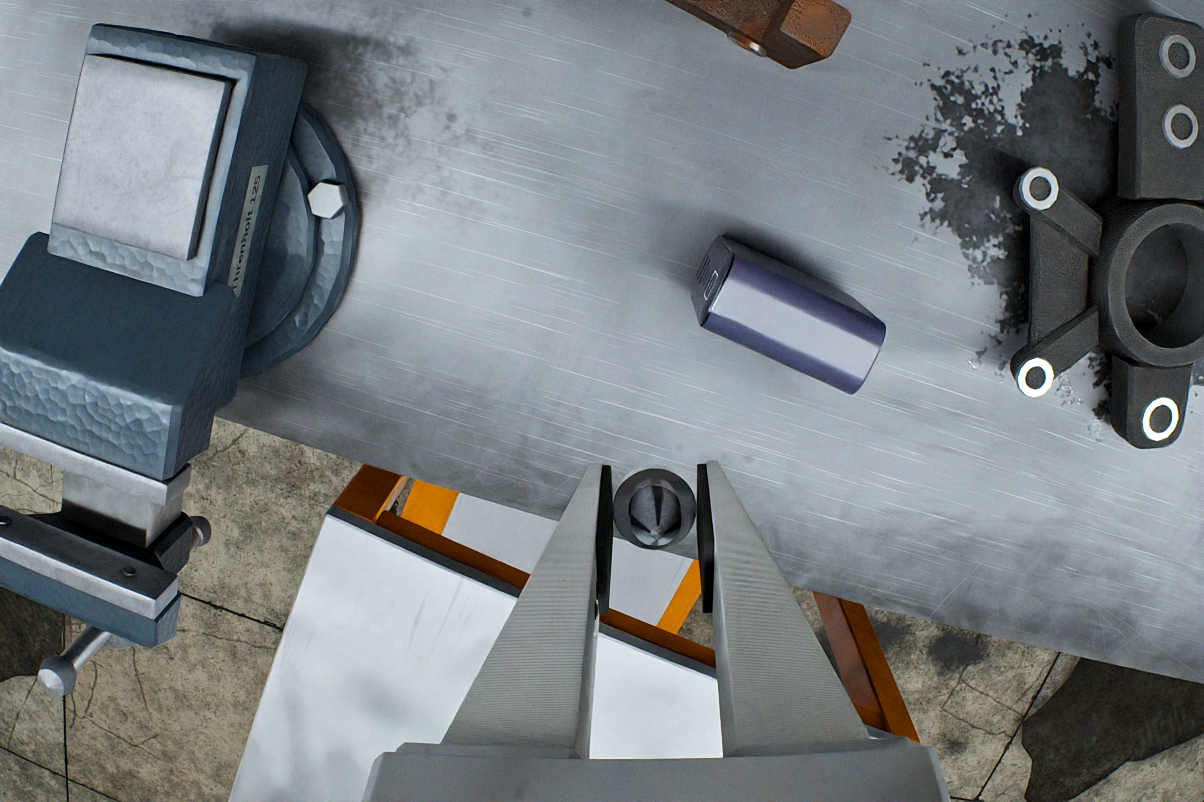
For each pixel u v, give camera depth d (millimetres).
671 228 519
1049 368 495
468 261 529
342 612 588
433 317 538
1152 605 574
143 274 427
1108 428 540
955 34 481
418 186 518
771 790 100
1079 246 480
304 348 546
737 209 515
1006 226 509
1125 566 566
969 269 517
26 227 531
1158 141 452
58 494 1577
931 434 546
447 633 589
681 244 522
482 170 514
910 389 539
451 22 492
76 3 490
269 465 1539
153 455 408
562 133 507
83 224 411
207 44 398
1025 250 512
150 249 413
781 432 549
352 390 552
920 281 521
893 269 520
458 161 513
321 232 509
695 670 591
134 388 400
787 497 560
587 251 525
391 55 498
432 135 510
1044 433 543
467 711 141
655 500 196
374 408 555
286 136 472
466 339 541
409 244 527
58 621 1661
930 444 548
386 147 512
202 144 399
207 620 1632
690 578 1323
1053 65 481
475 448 559
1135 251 508
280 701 611
